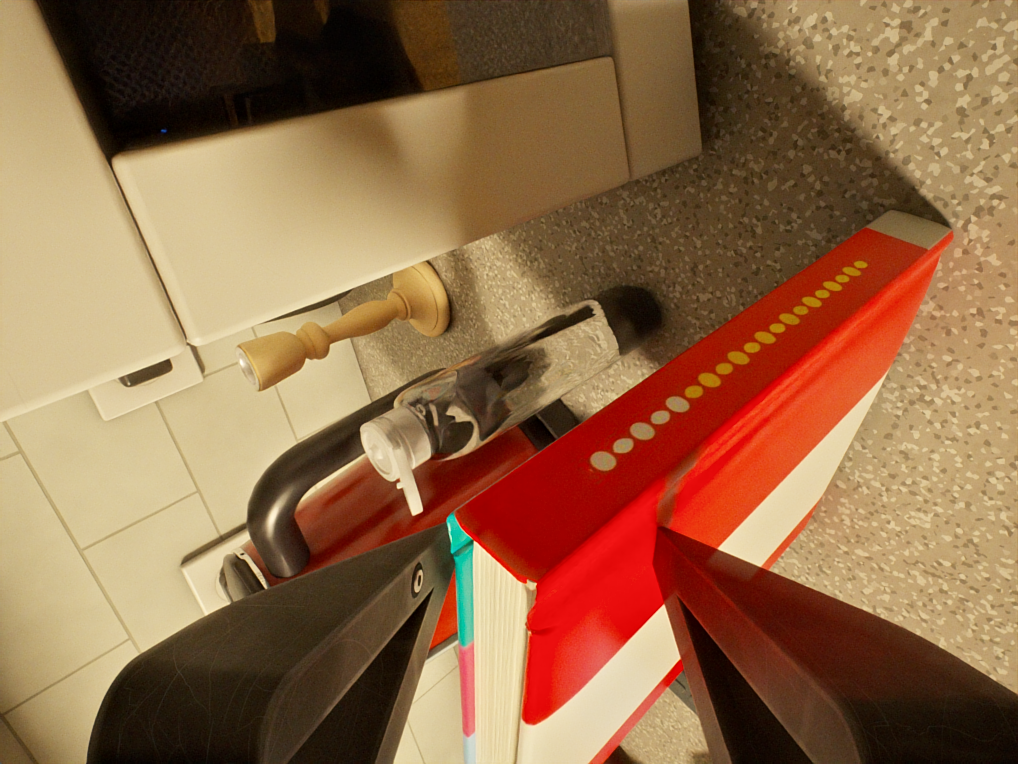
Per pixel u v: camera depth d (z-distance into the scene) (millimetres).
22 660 514
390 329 582
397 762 792
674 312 324
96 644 548
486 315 454
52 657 528
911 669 70
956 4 194
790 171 252
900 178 224
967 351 230
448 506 381
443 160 179
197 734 65
